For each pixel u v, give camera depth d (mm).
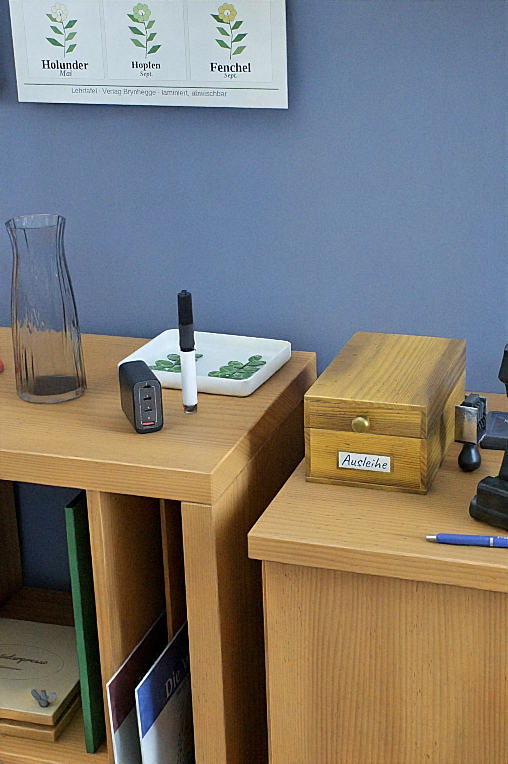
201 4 1583
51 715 1599
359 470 1406
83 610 1526
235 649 1487
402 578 1291
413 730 1369
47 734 1610
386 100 1573
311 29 1573
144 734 1508
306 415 1405
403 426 1374
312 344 1712
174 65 1620
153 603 1605
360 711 1382
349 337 1692
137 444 1439
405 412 1368
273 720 1421
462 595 1297
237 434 1455
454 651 1322
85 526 1511
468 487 1408
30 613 1894
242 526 1473
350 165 1614
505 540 1279
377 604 1331
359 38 1558
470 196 1581
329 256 1663
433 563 1273
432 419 1391
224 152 1660
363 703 1377
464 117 1551
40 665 1698
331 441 1406
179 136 1671
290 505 1382
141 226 1731
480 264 1606
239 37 1582
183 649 1605
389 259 1640
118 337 1769
